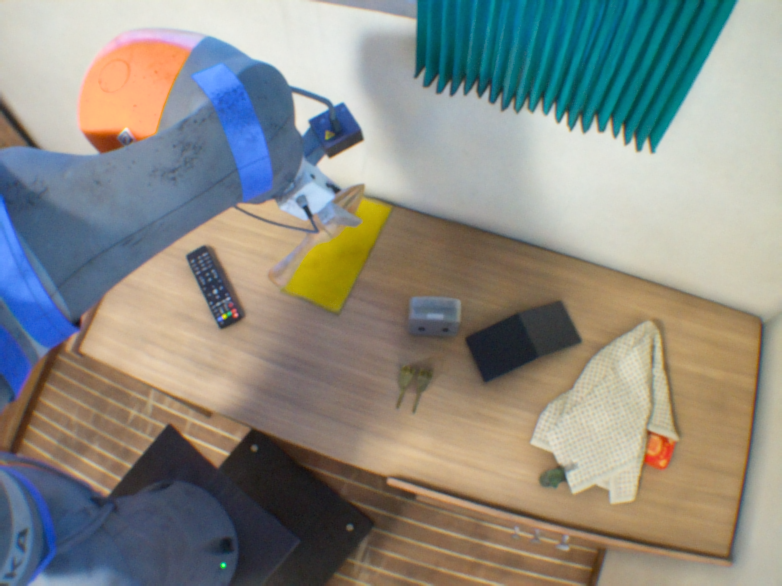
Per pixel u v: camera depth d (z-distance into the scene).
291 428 0.888
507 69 0.638
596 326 0.954
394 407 0.902
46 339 0.298
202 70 0.359
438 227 1.039
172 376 0.924
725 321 0.951
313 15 0.680
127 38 0.360
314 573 1.435
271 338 0.953
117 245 0.319
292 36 0.728
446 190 0.960
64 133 1.249
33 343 0.290
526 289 0.985
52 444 1.586
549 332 0.926
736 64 0.515
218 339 0.952
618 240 0.913
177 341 0.951
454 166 0.889
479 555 1.464
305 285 0.990
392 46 0.691
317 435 0.883
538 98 0.648
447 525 1.503
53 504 0.501
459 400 0.905
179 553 0.696
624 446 0.833
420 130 0.834
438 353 0.939
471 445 0.874
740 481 0.825
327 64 0.761
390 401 0.906
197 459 0.939
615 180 0.779
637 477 0.825
